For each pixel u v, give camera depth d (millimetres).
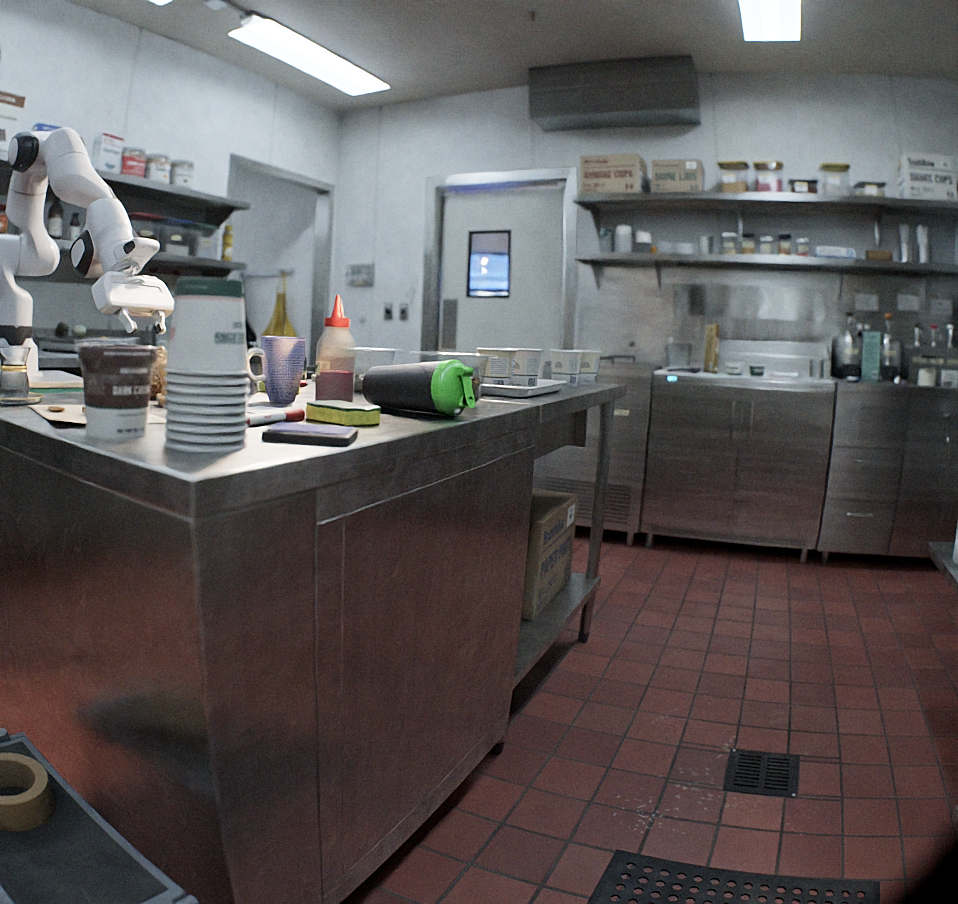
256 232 5430
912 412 2421
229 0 2991
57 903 430
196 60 3660
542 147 4137
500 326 4423
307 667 725
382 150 4778
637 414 3180
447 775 1104
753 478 2845
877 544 2488
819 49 2869
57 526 718
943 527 2295
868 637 1839
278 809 673
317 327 4973
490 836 1121
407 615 928
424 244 4594
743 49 3113
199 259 3463
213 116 3839
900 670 1545
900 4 2141
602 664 1937
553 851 1054
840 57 2888
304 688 721
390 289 4744
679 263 3670
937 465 2336
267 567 665
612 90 3589
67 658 733
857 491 2564
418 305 4625
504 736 1444
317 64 3959
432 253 4563
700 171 3352
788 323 3293
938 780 944
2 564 827
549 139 4111
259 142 4218
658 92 3443
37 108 2778
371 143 4829
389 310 4728
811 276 3260
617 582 2699
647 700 1676
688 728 1492
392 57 3829
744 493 2866
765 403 2822
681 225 3682
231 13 3176
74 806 608
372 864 875
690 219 3652
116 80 3178
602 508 2087
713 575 2706
